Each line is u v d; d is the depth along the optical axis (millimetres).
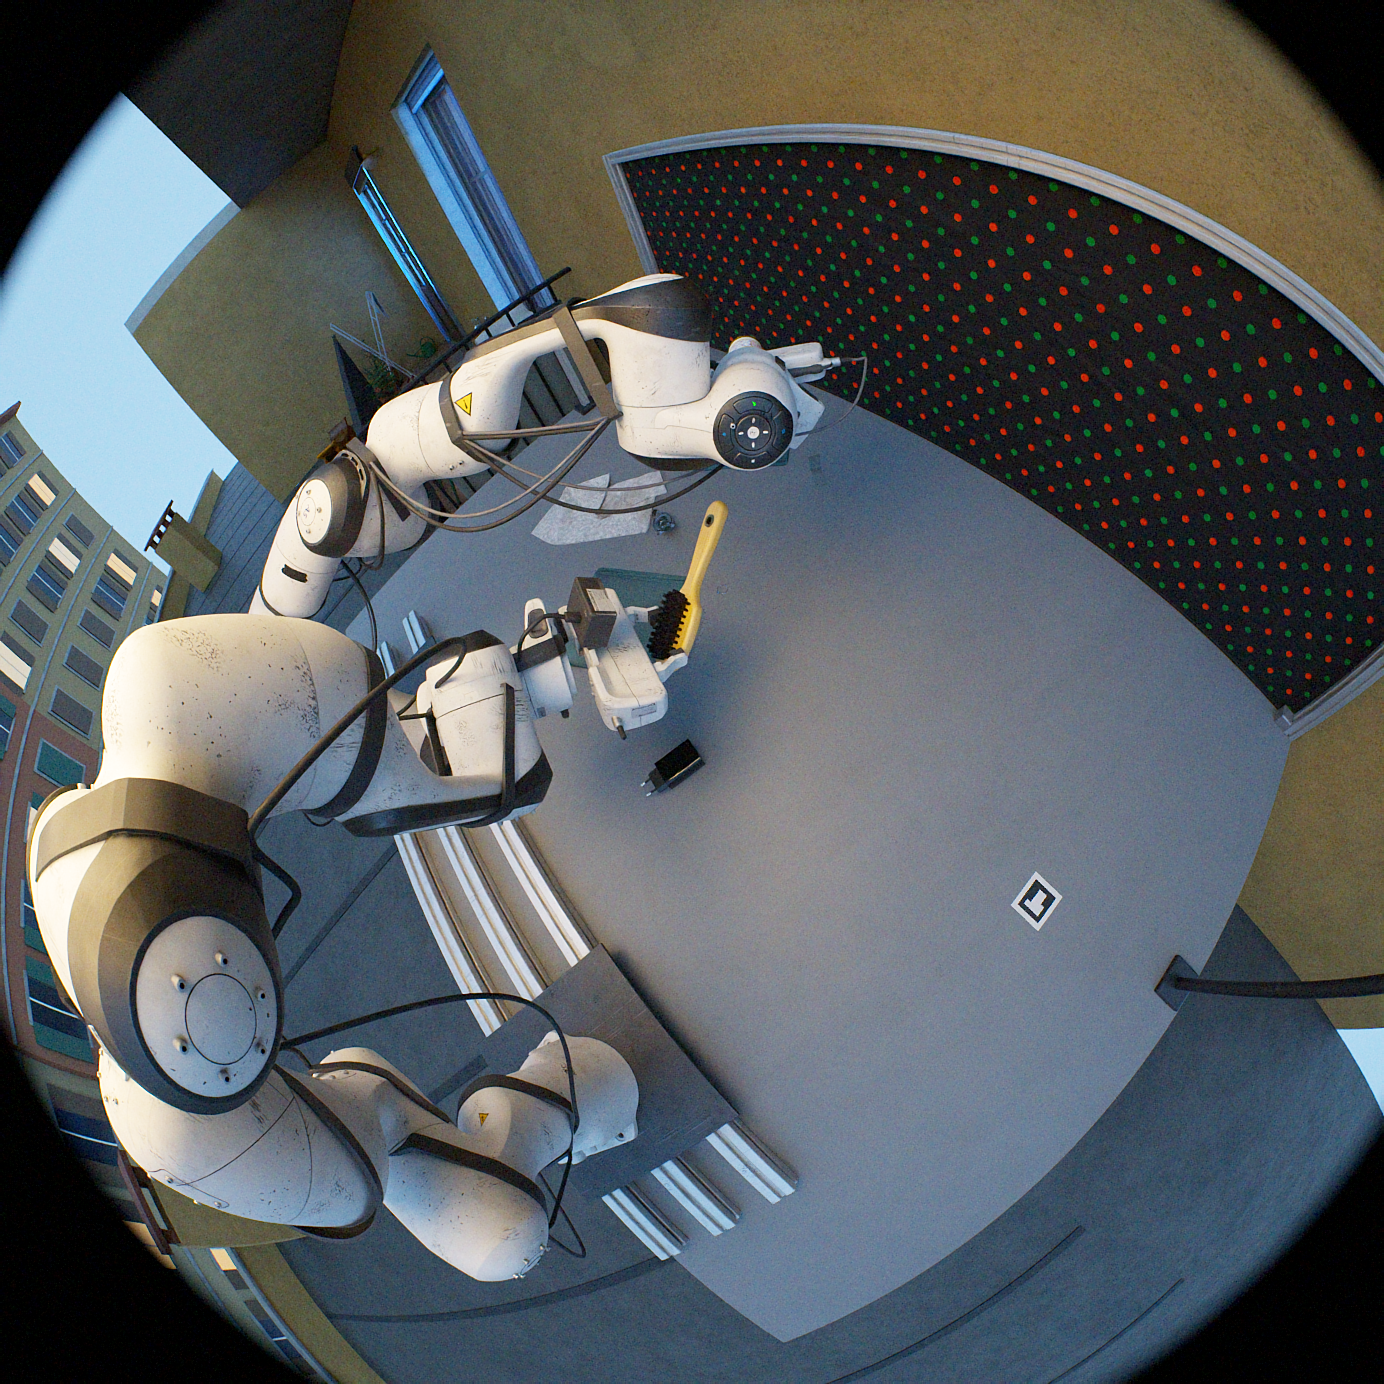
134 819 75
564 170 1152
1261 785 447
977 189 429
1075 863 524
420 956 1586
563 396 2121
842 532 855
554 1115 353
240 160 1104
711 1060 532
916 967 530
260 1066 81
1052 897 515
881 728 686
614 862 692
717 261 950
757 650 792
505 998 302
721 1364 525
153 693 106
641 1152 445
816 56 452
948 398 785
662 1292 781
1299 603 367
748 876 640
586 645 526
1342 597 282
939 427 857
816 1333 587
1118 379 478
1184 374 379
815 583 821
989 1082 427
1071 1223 590
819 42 420
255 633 172
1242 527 419
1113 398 506
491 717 422
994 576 743
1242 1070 591
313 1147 108
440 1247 142
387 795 257
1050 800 573
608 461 1114
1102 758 571
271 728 166
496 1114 305
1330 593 303
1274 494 341
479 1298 721
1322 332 152
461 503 2838
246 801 152
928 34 307
